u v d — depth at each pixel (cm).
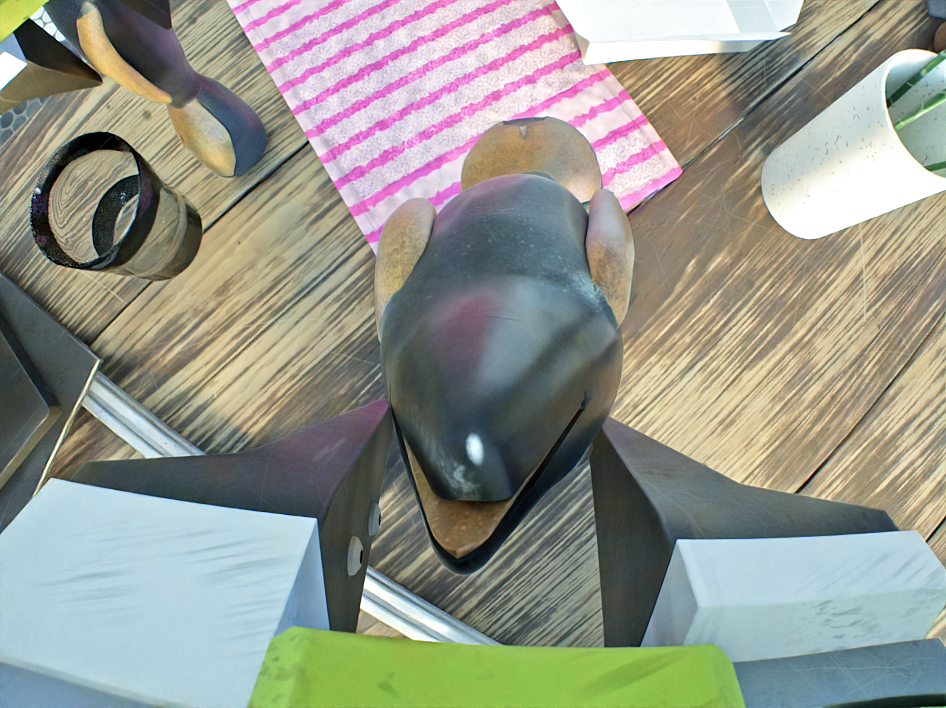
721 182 38.5
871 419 38.0
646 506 8.2
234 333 37.9
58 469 37.5
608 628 9.5
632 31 38.5
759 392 38.0
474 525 6.4
